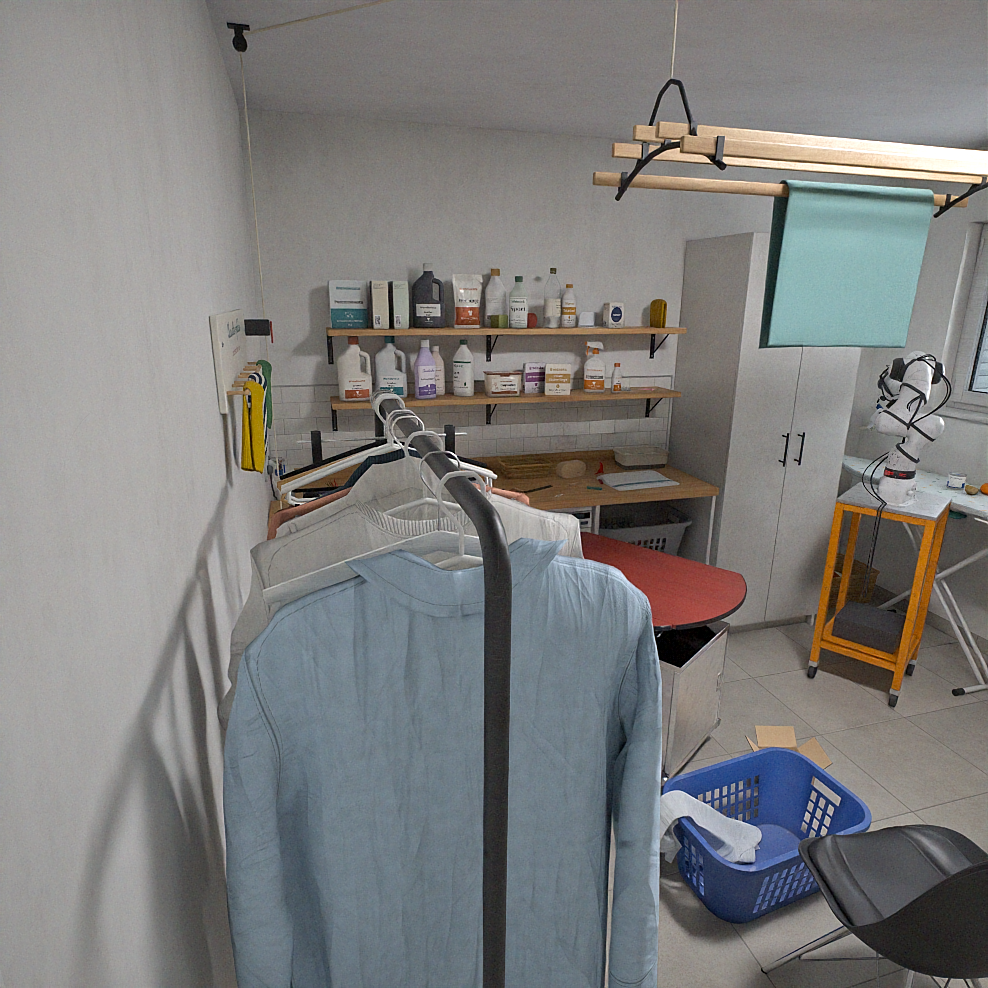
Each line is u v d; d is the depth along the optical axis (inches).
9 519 15.24
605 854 34.99
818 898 79.40
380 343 123.25
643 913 33.88
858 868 63.00
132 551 25.32
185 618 34.37
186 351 40.76
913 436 110.90
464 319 120.15
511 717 29.96
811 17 70.46
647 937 34.76
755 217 137.56
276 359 118.89
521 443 136.74
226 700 35.52
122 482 24.67
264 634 26.45
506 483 124.64
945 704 117.88
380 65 86.45
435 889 31.39
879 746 106.59
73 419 19.95
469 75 90.01
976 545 135.08
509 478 127.28
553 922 33.70
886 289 75.14
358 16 71.35
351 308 115.10
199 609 38.59
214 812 38.50
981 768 101.80
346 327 115.72
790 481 132.17
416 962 32.17
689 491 121.43
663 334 139.09
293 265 115.38
